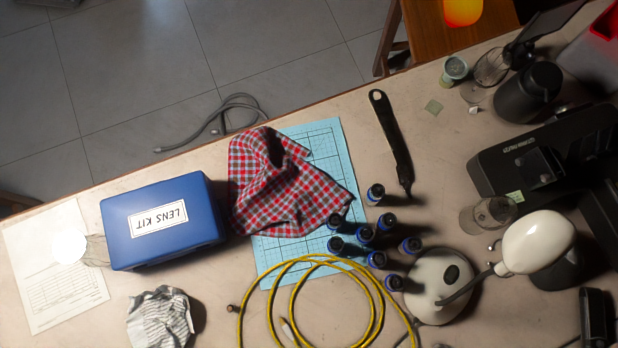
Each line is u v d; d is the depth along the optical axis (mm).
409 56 1838
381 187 732
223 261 785
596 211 745
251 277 777
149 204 738
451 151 835
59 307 765
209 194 749
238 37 1872
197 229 726
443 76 854
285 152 833
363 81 1809
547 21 760
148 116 1779
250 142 802
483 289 766
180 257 788
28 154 1741
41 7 1925
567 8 738
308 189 804
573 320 751
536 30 781
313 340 747
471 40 1180
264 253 785
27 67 1846
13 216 812
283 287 771
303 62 1836
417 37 1185
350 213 802
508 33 903
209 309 763
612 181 744
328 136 843
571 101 796
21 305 768
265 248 787
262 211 795
